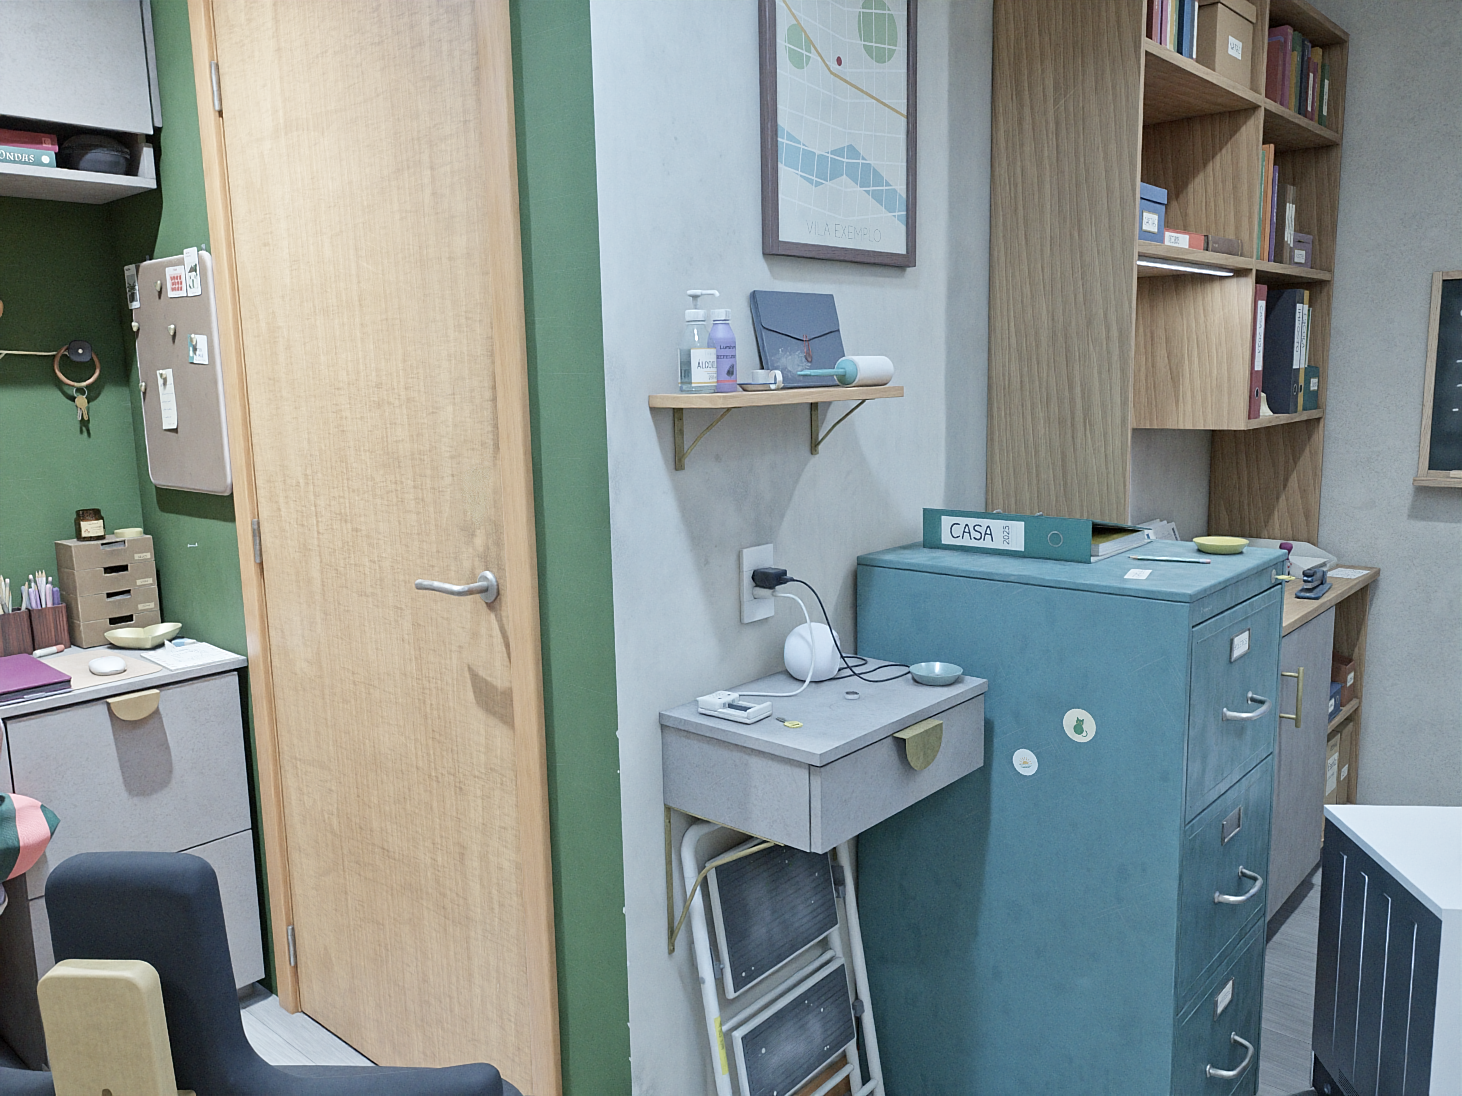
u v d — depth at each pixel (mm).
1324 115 3011
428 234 1782
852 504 2016
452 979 2026
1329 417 3174
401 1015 2166
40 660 2422
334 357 2018
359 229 1910
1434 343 2972
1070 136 2152
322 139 1950
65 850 2174
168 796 2310
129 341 2598
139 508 2676
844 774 1540
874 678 1839
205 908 984
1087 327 2178
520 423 1663
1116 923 1770
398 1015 2174
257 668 2347
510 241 1624
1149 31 2161
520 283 1637
